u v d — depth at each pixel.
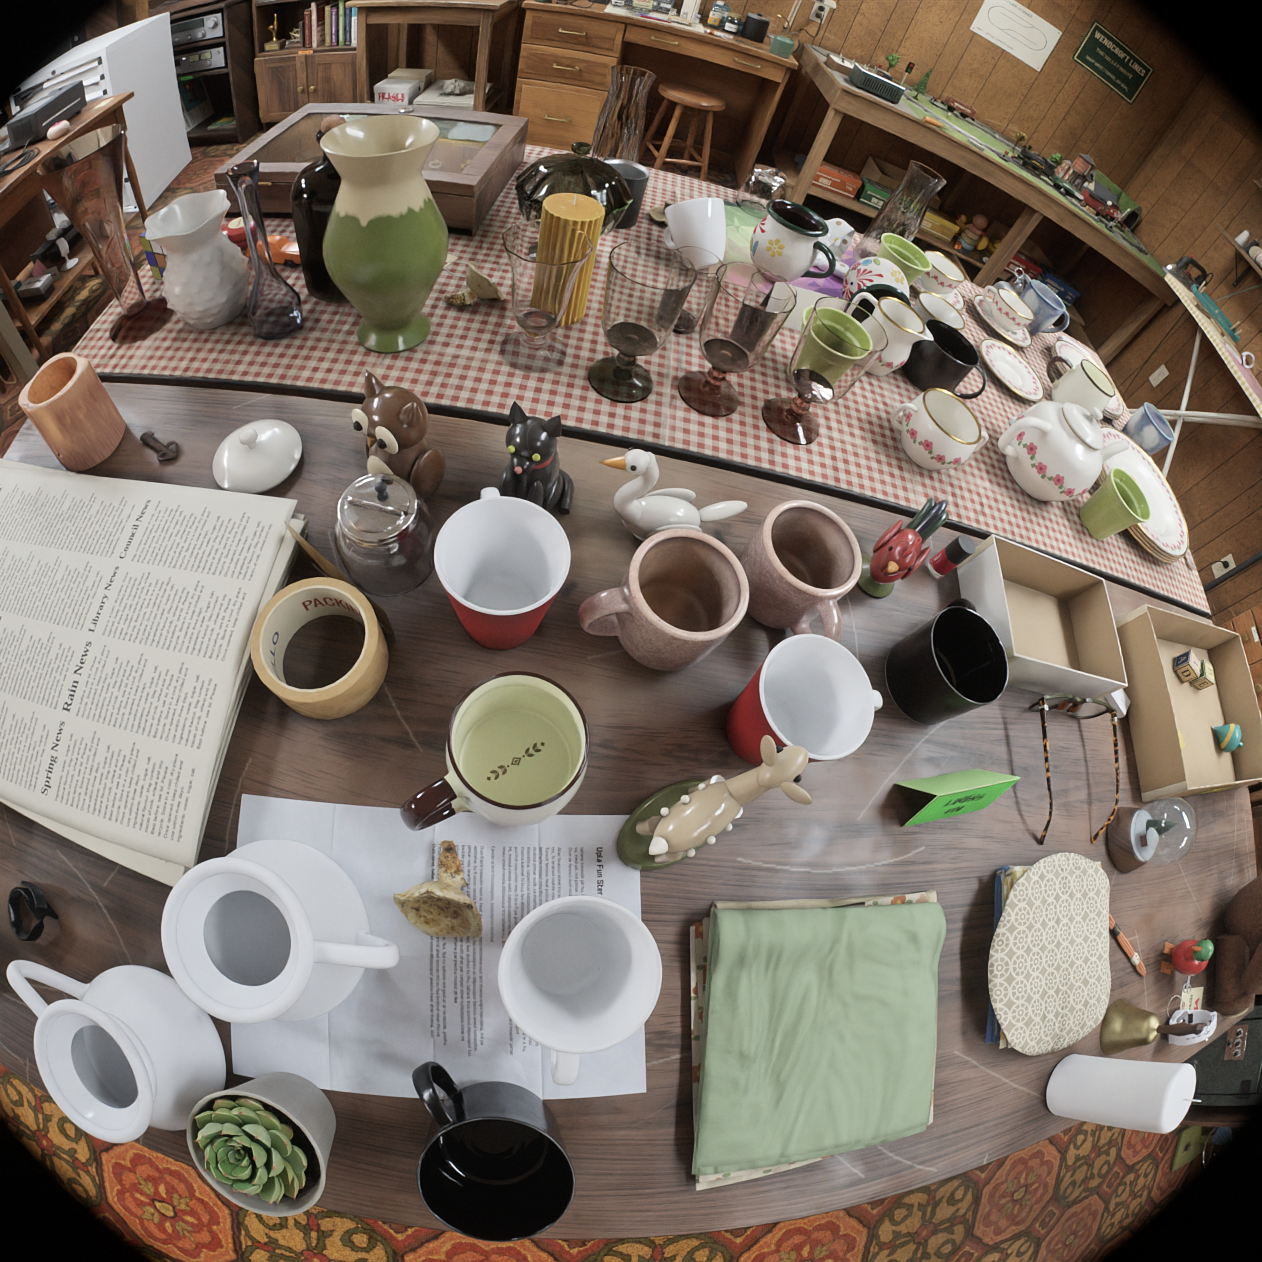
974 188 2.345
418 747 0.411
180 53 1.456
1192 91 1.261
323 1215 0.654
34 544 0.367
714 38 1.583
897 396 0.714
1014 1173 0.879
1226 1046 0.863
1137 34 1.161
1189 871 0.507
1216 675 0.666
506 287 0.643
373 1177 0.269
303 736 0.394
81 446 0.409
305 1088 0.274
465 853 0.387
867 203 2.235
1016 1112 0.357
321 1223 0.644
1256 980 0.362
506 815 0.341
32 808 0.290
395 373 0.552
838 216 2.559
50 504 0.385
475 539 0.419
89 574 0.373
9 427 1.148
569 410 0.575
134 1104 0.195
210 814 0.353
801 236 0.682
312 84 1.843
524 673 0.359
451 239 0.670
